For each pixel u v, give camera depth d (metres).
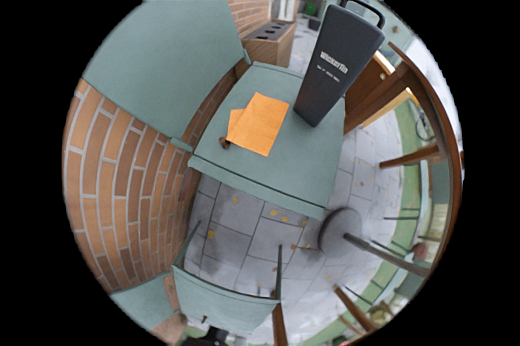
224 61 0.247
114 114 0.098
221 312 0.179
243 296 0.210
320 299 0.483
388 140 0.758
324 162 0.287
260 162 0.287
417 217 0.235
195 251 0.601
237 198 0.677
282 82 0.337
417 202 0.594
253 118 0.302
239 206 0.668
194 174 0.611
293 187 0.276
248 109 0.302
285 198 0.272
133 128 0.180
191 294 0.196
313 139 0.298
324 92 0.181
